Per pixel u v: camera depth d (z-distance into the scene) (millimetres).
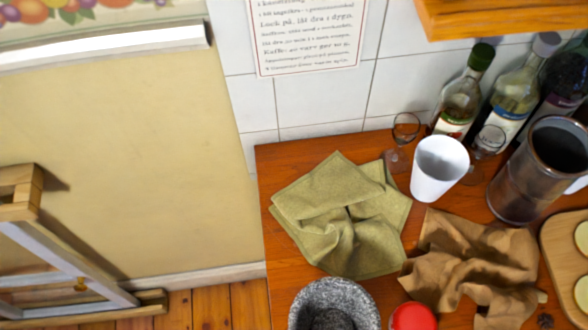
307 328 641
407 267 699
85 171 831
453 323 671
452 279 663
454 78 732
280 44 605
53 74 604
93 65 602
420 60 680
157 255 1273
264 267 1467
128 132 746
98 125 717
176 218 1072
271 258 717
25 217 760
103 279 1223
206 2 531
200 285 1535
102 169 834
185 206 1022
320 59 642
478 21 435
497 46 677
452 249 719
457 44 660
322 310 660
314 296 631
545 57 590
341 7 565
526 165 629
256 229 1210
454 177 721
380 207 756
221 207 1055
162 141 783
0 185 756
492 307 616
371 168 778
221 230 1180
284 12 558
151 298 1512
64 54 550
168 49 583
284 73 657
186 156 837
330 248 701
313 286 609
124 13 536
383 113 791
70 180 851
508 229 682
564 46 697
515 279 649
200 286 1546
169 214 1047
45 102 650
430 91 754
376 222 735
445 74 719
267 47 607
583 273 690
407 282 668
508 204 709
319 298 642
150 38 554
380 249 717
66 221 1002
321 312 659
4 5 491
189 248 1261
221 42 590
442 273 694
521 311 621
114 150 786
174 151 816
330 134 827
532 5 452
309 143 818
